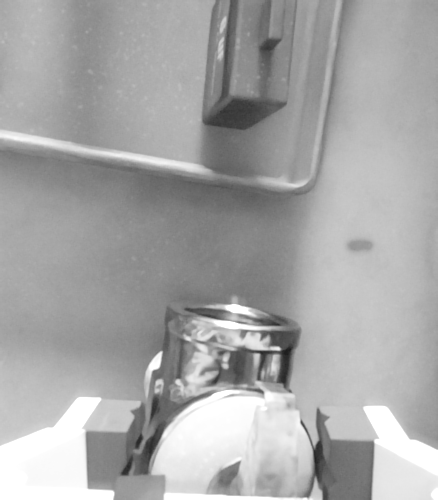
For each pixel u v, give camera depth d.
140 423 0.106
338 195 0.174
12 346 0.152
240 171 0.162
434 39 0.179
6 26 0.143
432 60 0.179
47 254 0.153
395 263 0.181
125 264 0.159
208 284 0.166
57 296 0.155
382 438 0.091
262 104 0.126
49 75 0.147
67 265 0.155
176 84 0.156
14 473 0.077
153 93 0.154
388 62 0.175
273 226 0.170
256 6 0.122
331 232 0.175
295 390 0.176
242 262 0.168
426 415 0.189
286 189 0.151
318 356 0.177
